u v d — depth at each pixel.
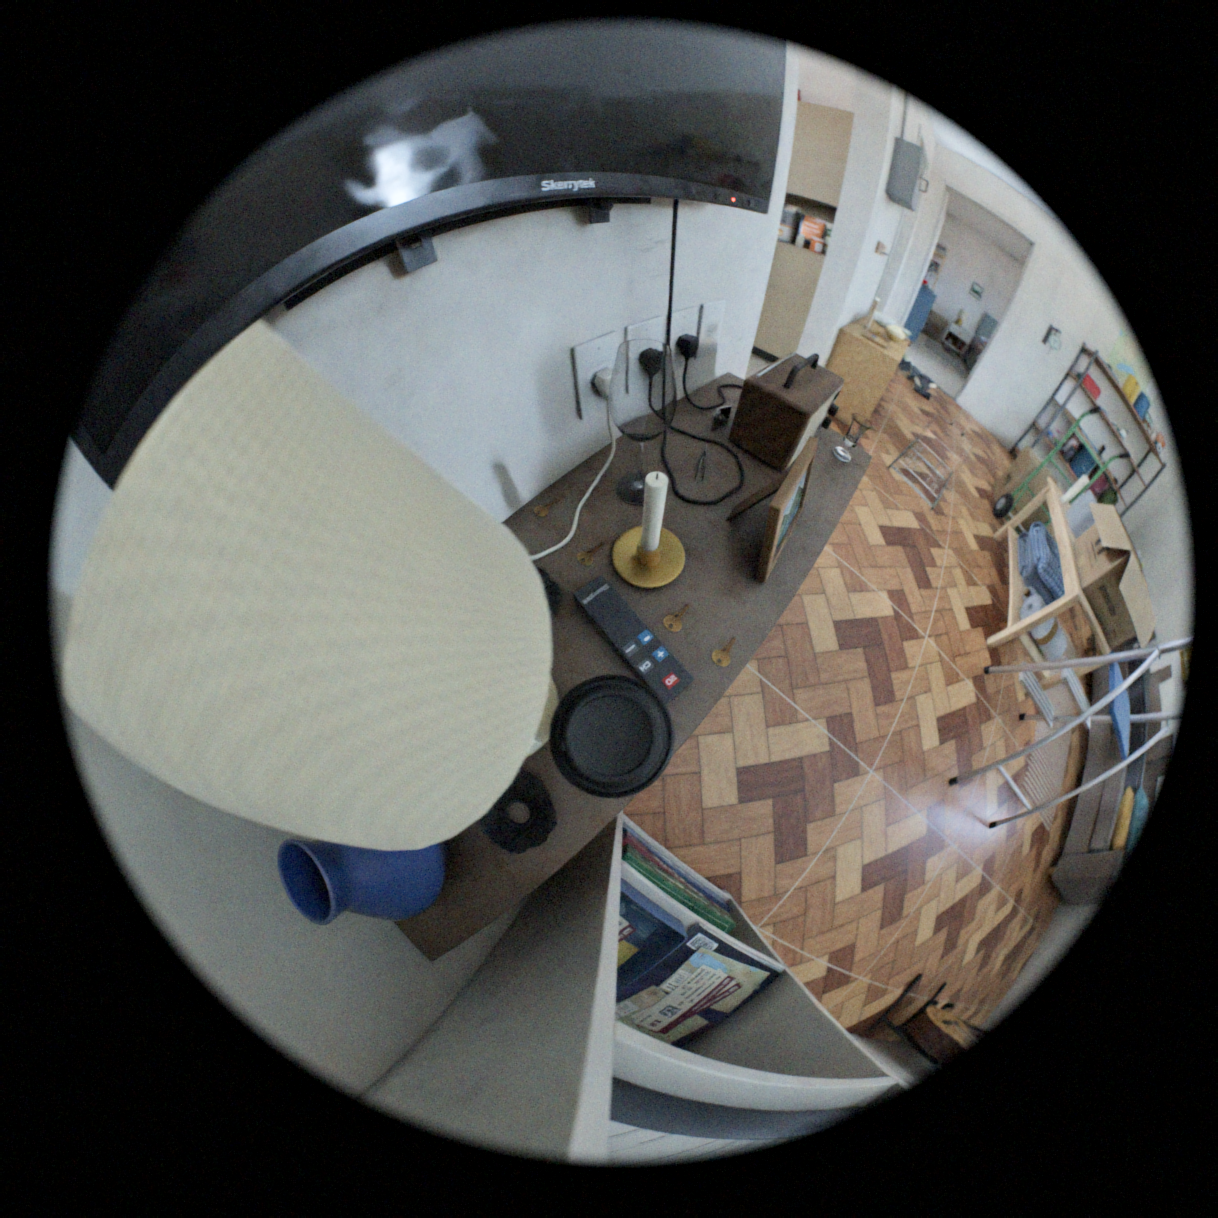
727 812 0.755
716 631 0.399
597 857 0.448
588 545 0.455
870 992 0.355
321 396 0.054
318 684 0.052
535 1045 0.068
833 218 0.860
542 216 0.190
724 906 0.542
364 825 0.071
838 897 0.595
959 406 1.881
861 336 1.083
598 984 0.119
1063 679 0.412
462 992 0.185
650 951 0.313
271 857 0.161
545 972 0.166
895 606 1.003
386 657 0.069
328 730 0.054
